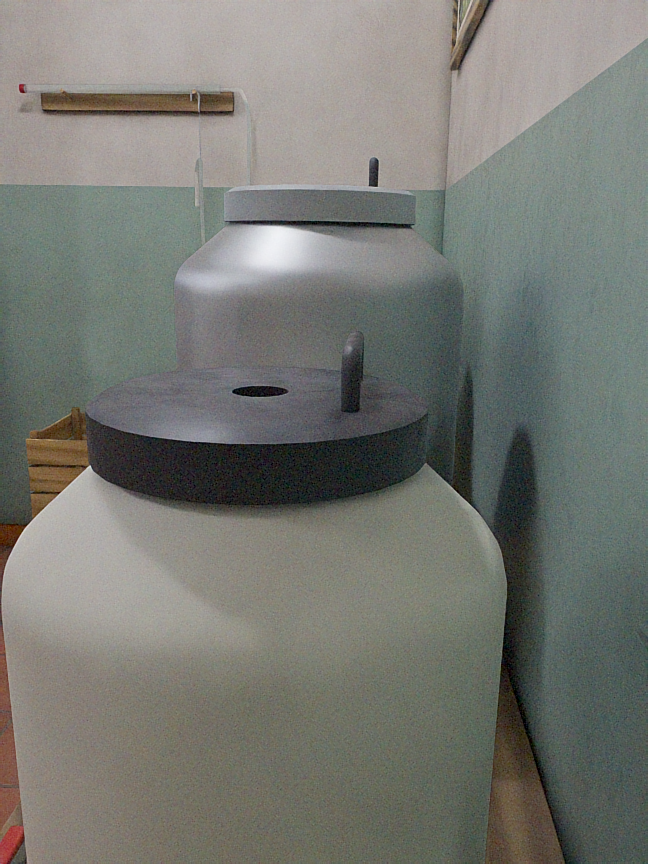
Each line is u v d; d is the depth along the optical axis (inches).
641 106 23.49
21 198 94.91
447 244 86.56
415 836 16.62
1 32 90.17
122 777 15.29
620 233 25.13
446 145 90.18
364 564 15.86
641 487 22.44
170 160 92.62
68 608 15.60
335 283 31.87
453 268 36.78
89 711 15.24
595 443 27.17
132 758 15.07
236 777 14.80
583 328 29.21
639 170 23.49
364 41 87.91
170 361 98.96
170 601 14.99
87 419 17.97
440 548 17.22
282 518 15.96
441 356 35.36
